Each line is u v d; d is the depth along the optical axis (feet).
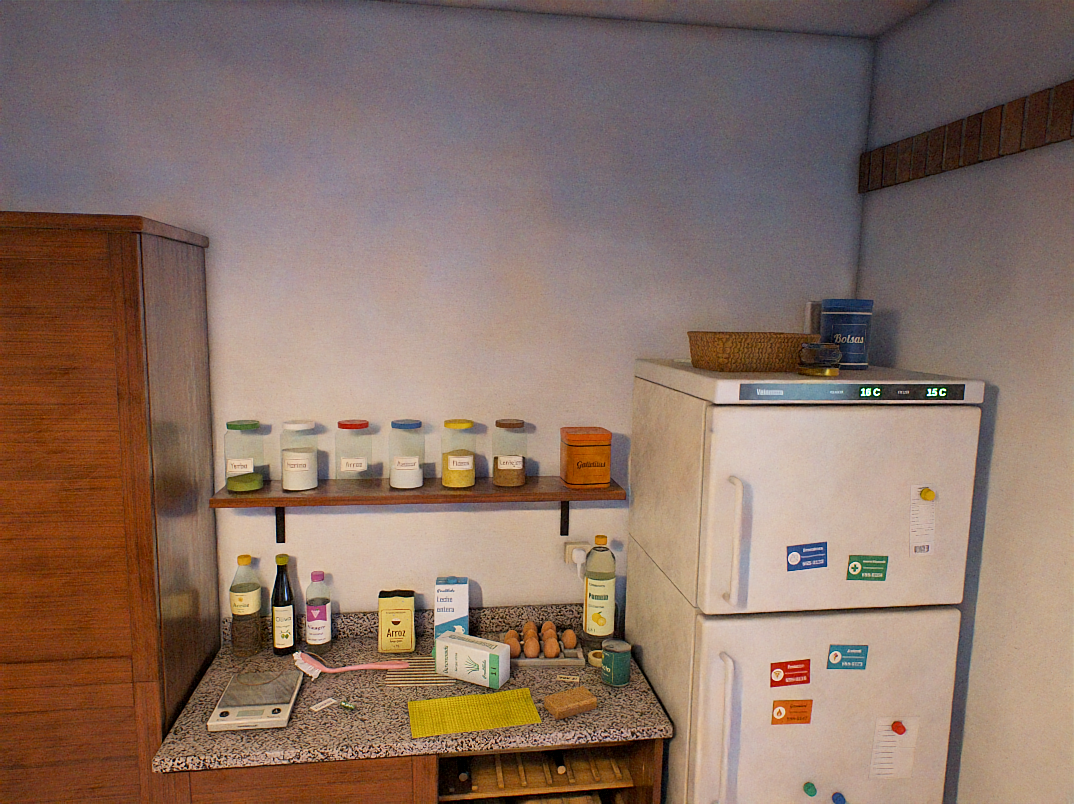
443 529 6.919
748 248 6.976
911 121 6.363
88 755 5.278
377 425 6.702
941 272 5.992
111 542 5.105
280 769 5.161
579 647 6.594
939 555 5.233
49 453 4.970
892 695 5.332
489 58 6.417
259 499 5.996
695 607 5.252
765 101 6.812
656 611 6.105
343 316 6.532
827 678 5.237
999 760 5.387
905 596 5.238
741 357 5.409
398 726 5.432
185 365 5.787
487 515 6.961
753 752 5.232
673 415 5.670
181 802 5.092
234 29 6.101
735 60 6.722
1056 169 4.889
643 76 6.624
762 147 6.865
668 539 5.793
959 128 5.698
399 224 6.495
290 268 6.414
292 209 6.352
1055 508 4.901
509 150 6.544
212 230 6.284
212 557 6.495
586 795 6.576
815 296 7.135
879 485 5.092
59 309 4.860
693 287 6.950
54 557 5.064
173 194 6.203
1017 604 5.220
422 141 6.430
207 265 6.315
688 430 5.340
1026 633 5.141
